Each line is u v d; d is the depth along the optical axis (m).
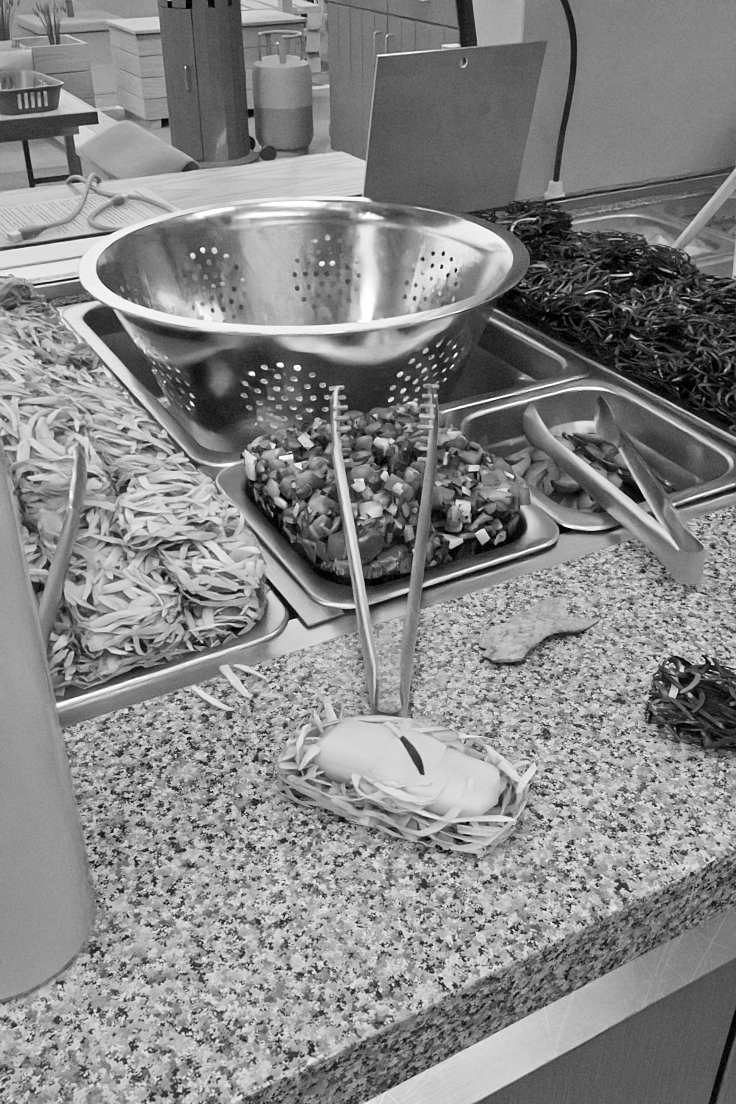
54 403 0.647
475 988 0.389
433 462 0.609
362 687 0.524
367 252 0.999
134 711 0.510
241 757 0.483
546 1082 0.498
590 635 0.558
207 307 0.977
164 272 0.944
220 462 0.708
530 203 1.084
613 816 0.452
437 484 0.627
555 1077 0.501
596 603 0.581
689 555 0.572
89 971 0.391
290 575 0.605
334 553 0.584
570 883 0.423
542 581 0.599
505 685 0.524
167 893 0.420
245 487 0.686
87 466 0.605
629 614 0.573
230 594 0.574
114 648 0.521
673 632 0.559
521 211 1.072
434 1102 0.468
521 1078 0.485
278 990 0.384
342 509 0.584
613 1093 0.541
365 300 1.006
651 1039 0.533
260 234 0.996
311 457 0.660
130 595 0.538
